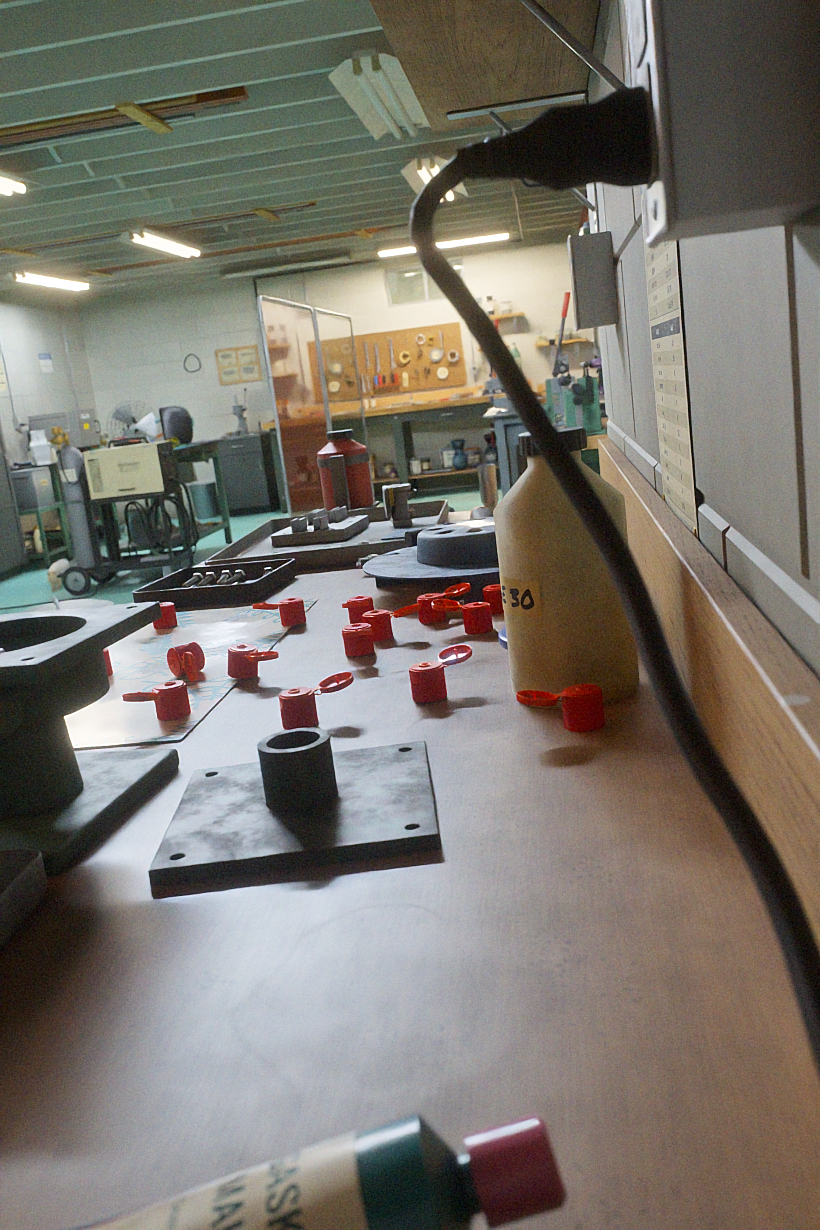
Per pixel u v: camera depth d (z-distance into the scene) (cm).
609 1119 31.0
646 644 29.5
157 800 61.3
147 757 65.4
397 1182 25.0
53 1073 36.6
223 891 48.8
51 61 398.3
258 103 469.6
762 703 40.8
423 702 73.4
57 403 1053.0
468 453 1067.5
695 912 41.8
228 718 75.7
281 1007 38.9
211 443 846.0
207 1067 35.9
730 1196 27.6
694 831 48.8
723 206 33.0
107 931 46.3
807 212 35.2
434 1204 24.7
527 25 113.2
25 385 991.5
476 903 44.7
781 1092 31.2
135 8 352.3
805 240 36.2
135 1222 27.1
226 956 43.0
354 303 1086.1
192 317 1109.5
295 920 45.2
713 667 54.3
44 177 567.8
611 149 34.7
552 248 1051.3
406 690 77.0
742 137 32.5
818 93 32.0
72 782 60.0
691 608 61.6
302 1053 36.0
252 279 1093.1
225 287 1098.2
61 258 821.7
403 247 969.0
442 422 1101.9
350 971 40.7
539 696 64.7
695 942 39.7
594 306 129.1
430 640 90.9
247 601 118.3
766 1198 27.4
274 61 426.9
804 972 22.9
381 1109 32.7
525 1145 25.8
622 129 34.3
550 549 66.1
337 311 1089.9
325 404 775.1
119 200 645.3
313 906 46.3
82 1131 33.4
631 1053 33.8
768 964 37.7
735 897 42.5
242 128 511.5
